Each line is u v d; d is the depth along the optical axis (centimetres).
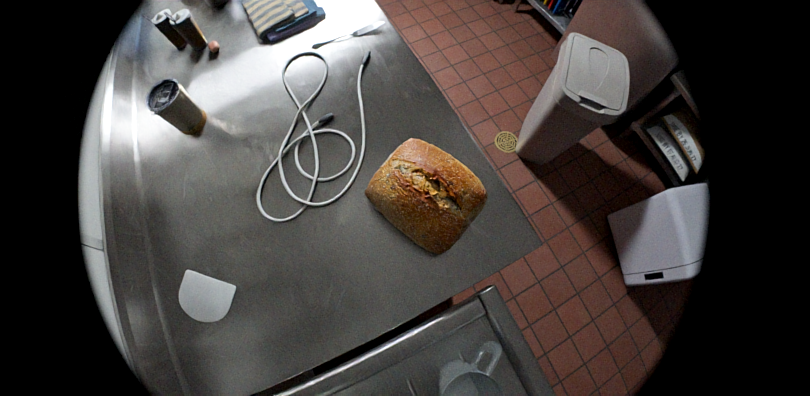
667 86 133.7
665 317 121.7
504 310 45.3
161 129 61.8
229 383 43.8
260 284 49.6
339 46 68.1
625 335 120.9
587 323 124.1
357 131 59.7
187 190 56.2
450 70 175.5
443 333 44.4
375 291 48.8
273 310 48.0
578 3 164.5
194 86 65.7
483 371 44.1
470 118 163.2
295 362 45.1
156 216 54.4
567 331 123.5
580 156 153.5
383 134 59.2
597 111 96.6
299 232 52.6
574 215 142.2
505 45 182.3
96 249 40.7
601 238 137.6
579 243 137.2
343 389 42.4
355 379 42.4
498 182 55.0
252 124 61.1
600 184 147.5
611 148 154.8
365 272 49.9
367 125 60.1
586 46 104.4
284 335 46.6
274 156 58.2
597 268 132.6
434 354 45.3
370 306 48.0
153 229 53.4
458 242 51.3
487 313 46.0
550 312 126.8
